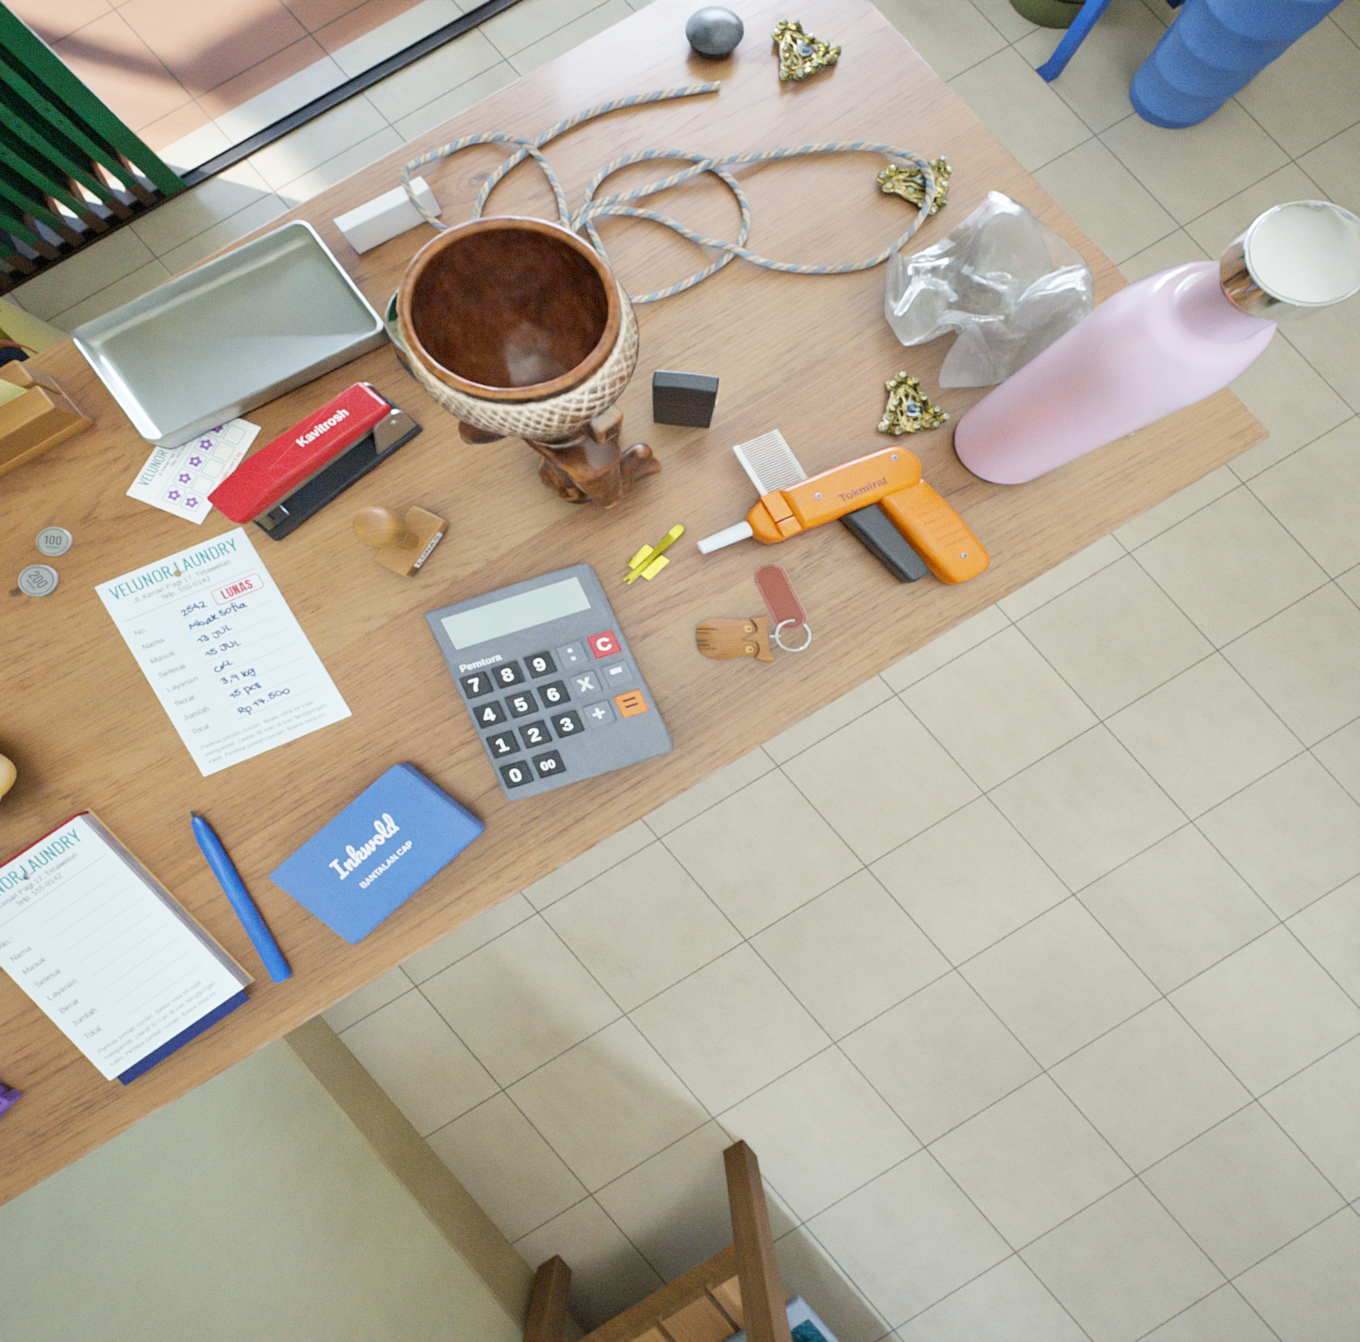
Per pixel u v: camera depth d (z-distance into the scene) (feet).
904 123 1.356
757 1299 3.022
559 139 1.353
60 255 4.221
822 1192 3.980
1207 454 1.326
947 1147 3.993
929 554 1.252
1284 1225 3.976
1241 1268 3.965
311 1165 3.333
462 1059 4.012
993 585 1.313
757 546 1.316
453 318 0.773
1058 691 4.119
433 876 1.285
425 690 1.301
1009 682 4.121
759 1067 4.013
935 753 4.101
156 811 1.290
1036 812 4.085
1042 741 4.105
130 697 1.300
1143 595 4.148
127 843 1.287
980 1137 3.996
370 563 1.313
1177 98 4.066
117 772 1.293
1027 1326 3.947
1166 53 3.946
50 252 4.144
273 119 4.278
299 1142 3.367
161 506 1.314
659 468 1.307
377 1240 3.335
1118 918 4.057
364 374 1.330
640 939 4.046
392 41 4.303
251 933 1.247
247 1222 2.916
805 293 1.339
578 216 1.321
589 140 1.353
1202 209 4.262
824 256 1.343
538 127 1.354
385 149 4.270
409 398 1.328
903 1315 3.949
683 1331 3.190
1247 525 4.169
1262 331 0.816
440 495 1.319
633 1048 4.016
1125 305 0.850
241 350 1.320
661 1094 4.004
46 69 3.329
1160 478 1.323
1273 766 4.101
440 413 1.327
